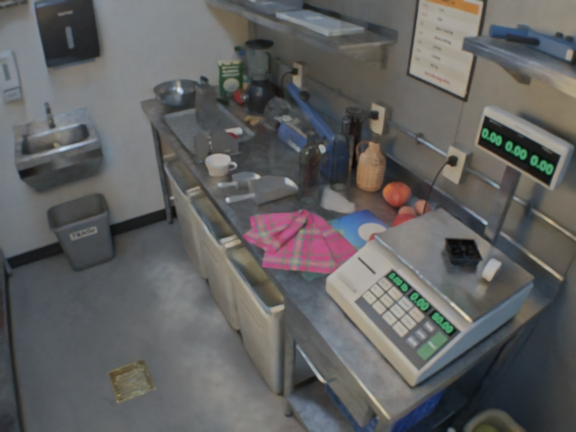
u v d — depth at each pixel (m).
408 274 1.095
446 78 1.352
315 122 1.725
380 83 1.653
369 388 0.972
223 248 1.707
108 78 2.230
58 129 2.135
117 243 2.735
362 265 1.164
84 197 2.495
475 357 1.036
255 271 1.812
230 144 1.837
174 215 2.964
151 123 2.443
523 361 1.390
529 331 1.337
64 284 2.416
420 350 0.960
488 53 0.926
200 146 1.765
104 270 2.528
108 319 2.224
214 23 2.375
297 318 1.224
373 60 1.566
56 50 1.889
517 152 0.999
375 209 1.556
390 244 1.156
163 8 2.175
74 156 2.004
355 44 1.412
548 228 1.178
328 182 1.697
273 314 1.400
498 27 0.946
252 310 1.617
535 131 0.942
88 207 2.533
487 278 1.024
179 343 2.122
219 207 1.562
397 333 1.011
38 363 1.957
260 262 1.345
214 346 2.116
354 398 1.047
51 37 1.842
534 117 1.115
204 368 2.008
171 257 2.643
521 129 0.969
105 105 2.303
